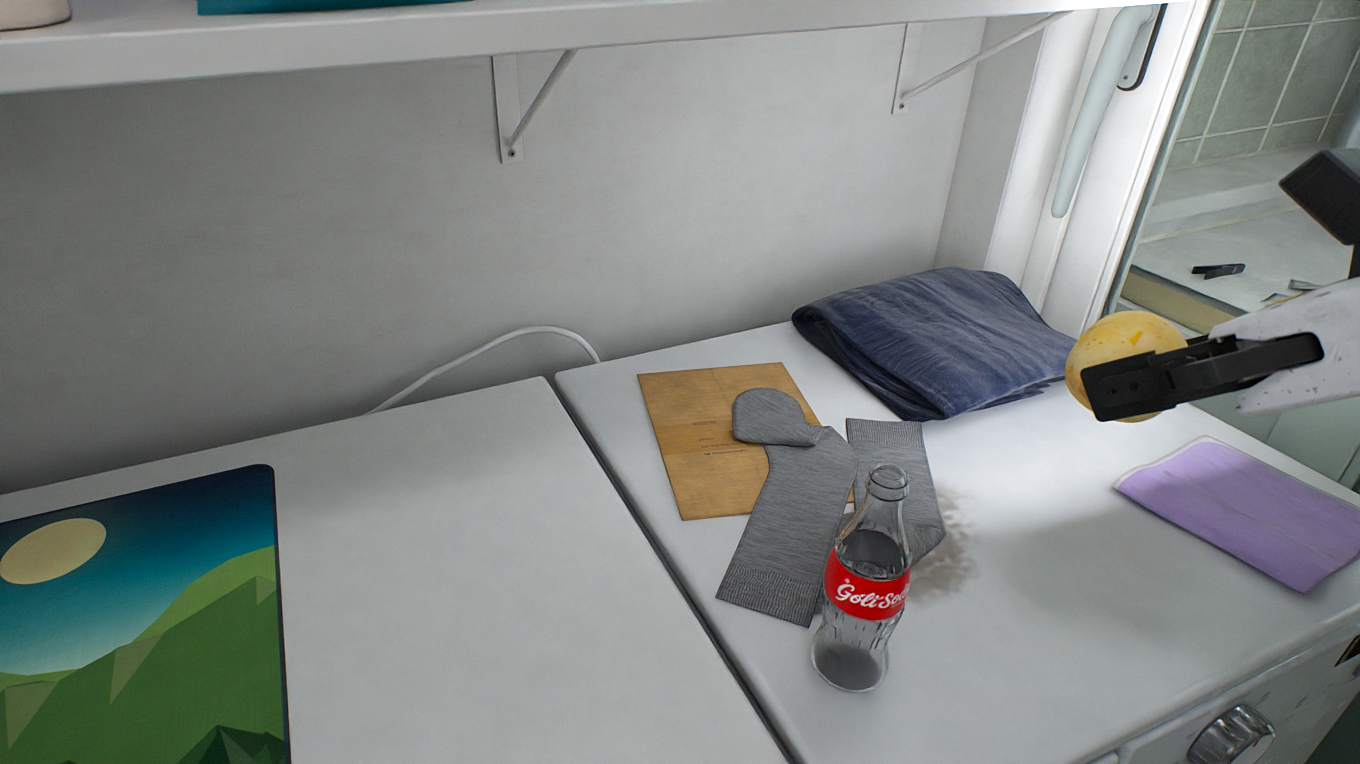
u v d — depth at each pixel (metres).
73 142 0.674
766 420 0.778
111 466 0.823
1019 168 1.006
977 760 0.486
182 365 0.801
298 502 0.697
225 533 0.663
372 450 0.761
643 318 0.999
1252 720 0.555
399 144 0.780
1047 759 0.487
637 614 0.586
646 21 0.391
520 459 0.747
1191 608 0.587
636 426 0.792
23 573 0.625
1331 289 0.353
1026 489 0.705
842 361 0.877
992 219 1.040
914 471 0.724
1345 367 0.342
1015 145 0.984
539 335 0.951
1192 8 0.854
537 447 0.763
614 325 0.987
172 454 0.842
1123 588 0.604
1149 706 0.517
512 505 0.691
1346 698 0.725
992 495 0.698
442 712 0.517
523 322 0.933
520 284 0.908
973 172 1.053
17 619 0.585
